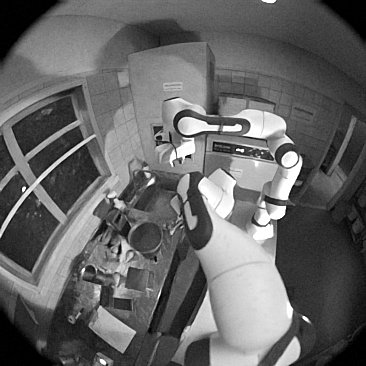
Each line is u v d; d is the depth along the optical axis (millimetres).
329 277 1003
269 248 780
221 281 141
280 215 584
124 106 922
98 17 240
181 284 1329
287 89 1035
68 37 197
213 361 69
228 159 1185
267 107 914
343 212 1471
